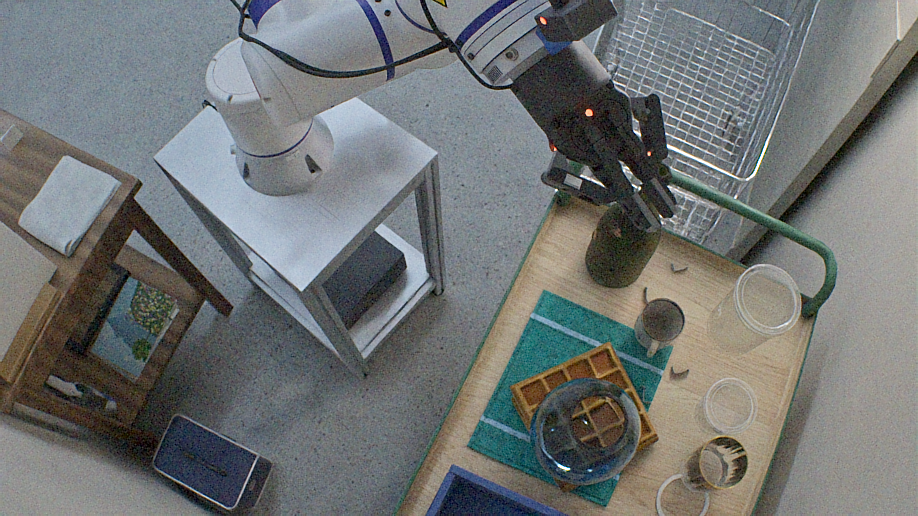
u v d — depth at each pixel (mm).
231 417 1829
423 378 1881
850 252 1113
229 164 1267
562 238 1077
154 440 1768
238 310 1952
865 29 1211
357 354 1673
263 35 567
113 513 1024
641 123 561
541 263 1060
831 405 933
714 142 2188
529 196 2098
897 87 1105
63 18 2470
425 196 1388
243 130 1061
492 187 2110
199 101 2250
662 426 962
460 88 2257
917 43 939
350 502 1746
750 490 921
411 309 1824
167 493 1521
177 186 1351
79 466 1188
